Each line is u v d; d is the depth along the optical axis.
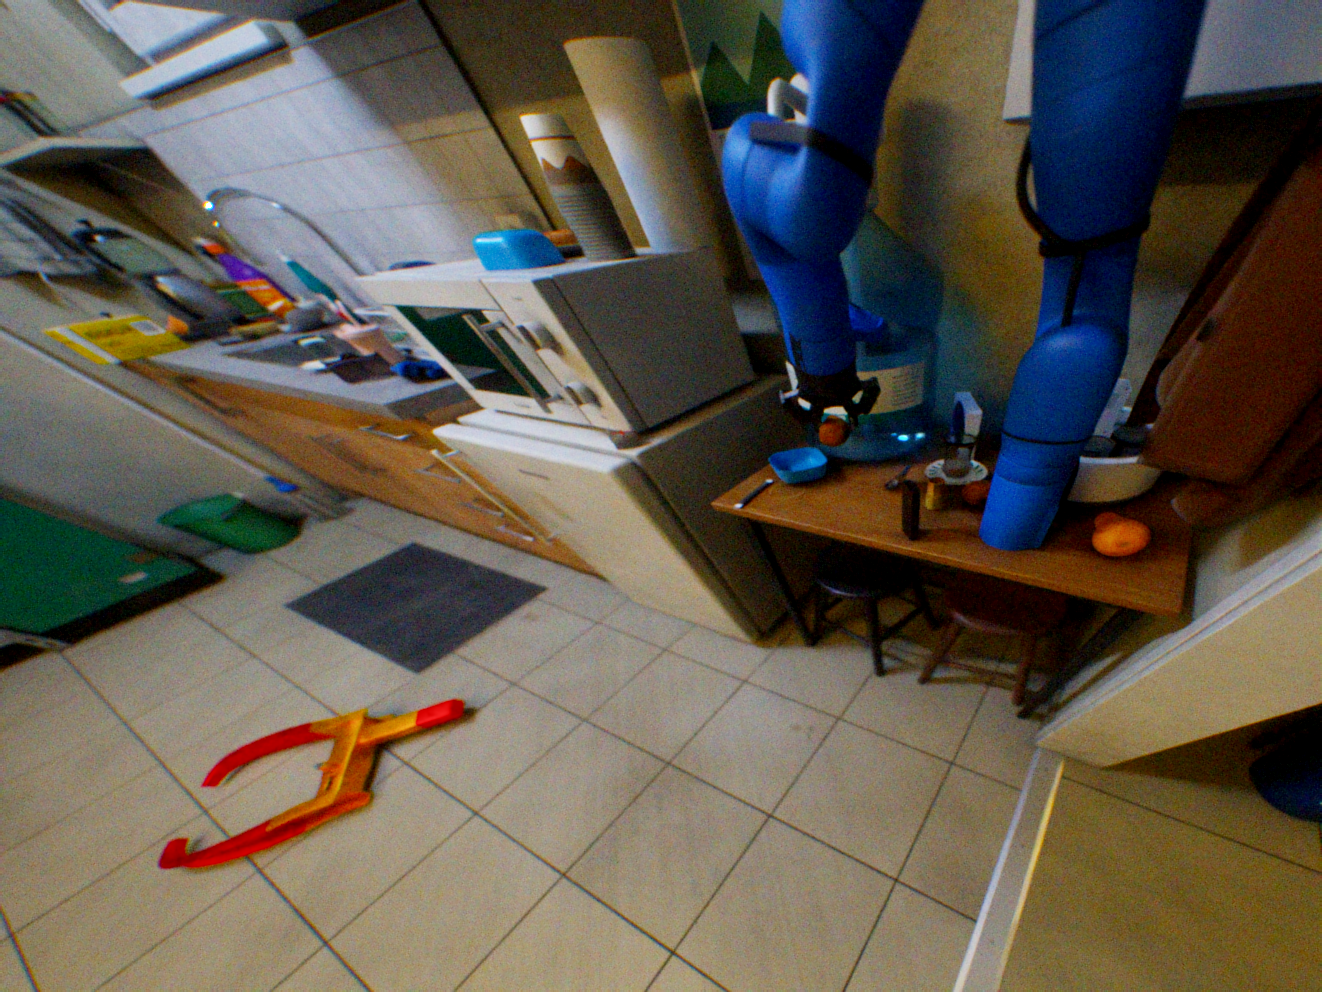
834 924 0.831
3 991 0.830
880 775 1.034
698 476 0.832
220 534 1.773
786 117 0.592
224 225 0.983
